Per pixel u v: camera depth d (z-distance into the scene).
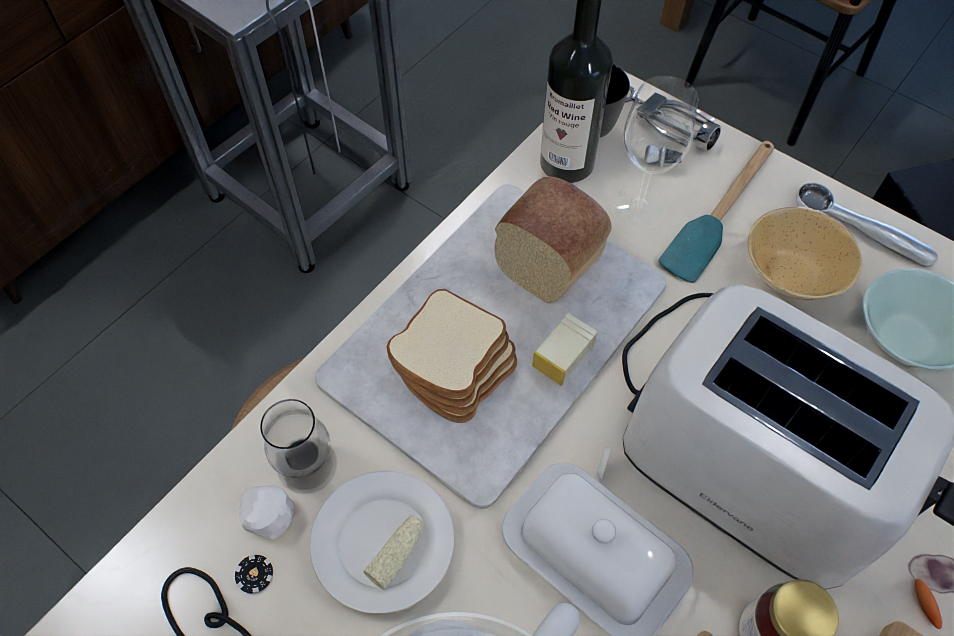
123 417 1.974
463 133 2.434
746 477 0.781
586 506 0.851
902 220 1.114
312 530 0.882
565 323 0.981
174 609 0.859
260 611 0.858
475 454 0.933
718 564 0.881
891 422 0.787
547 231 0.947
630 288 1.046
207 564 0.882
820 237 1.052
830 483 0.728
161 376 2.029
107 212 2.288
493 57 2.597
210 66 2.130
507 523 0.889
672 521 0.905
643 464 0.905
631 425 0.891
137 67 1.949
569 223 0.954
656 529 0.884
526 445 0.939
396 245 2.229
